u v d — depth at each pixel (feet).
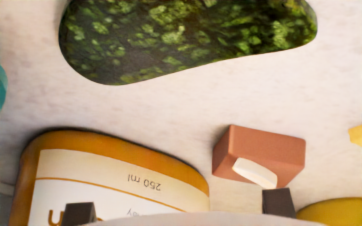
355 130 0.911
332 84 0.835
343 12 0.719
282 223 0.271
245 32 0.728
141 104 0.913
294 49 0.782
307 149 0.980
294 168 0.937
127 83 0.831
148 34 0.745
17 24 0.785
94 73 0.818
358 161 0.999
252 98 0.878
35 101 0.929
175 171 1.009
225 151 0.936
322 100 0.868
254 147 0.930
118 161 0.966
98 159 0.956
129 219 0.278
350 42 0.762
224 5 0.693
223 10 0.700
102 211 0.930
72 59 0.797
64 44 0.773
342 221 1.086
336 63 0.798
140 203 0.959
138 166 0.978
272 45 0.743
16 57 0.843
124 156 0.974
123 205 0.946
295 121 0.917
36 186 0.938
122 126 0.967
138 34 0.746
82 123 0.970
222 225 0.265
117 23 0.733
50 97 0.917
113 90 0.889
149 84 0.870
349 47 0.770
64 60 0.840
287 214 0.356
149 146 1.011
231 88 0.862
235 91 0.867
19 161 1.013
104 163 0.957
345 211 1.093
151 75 0.812
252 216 0.277
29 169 0.964
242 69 0.825
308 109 0.889
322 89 0.847
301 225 0.274
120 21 0.729
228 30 0.727
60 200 0.923
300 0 0.694
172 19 0.720
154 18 0.721
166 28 0.733
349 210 1.092
